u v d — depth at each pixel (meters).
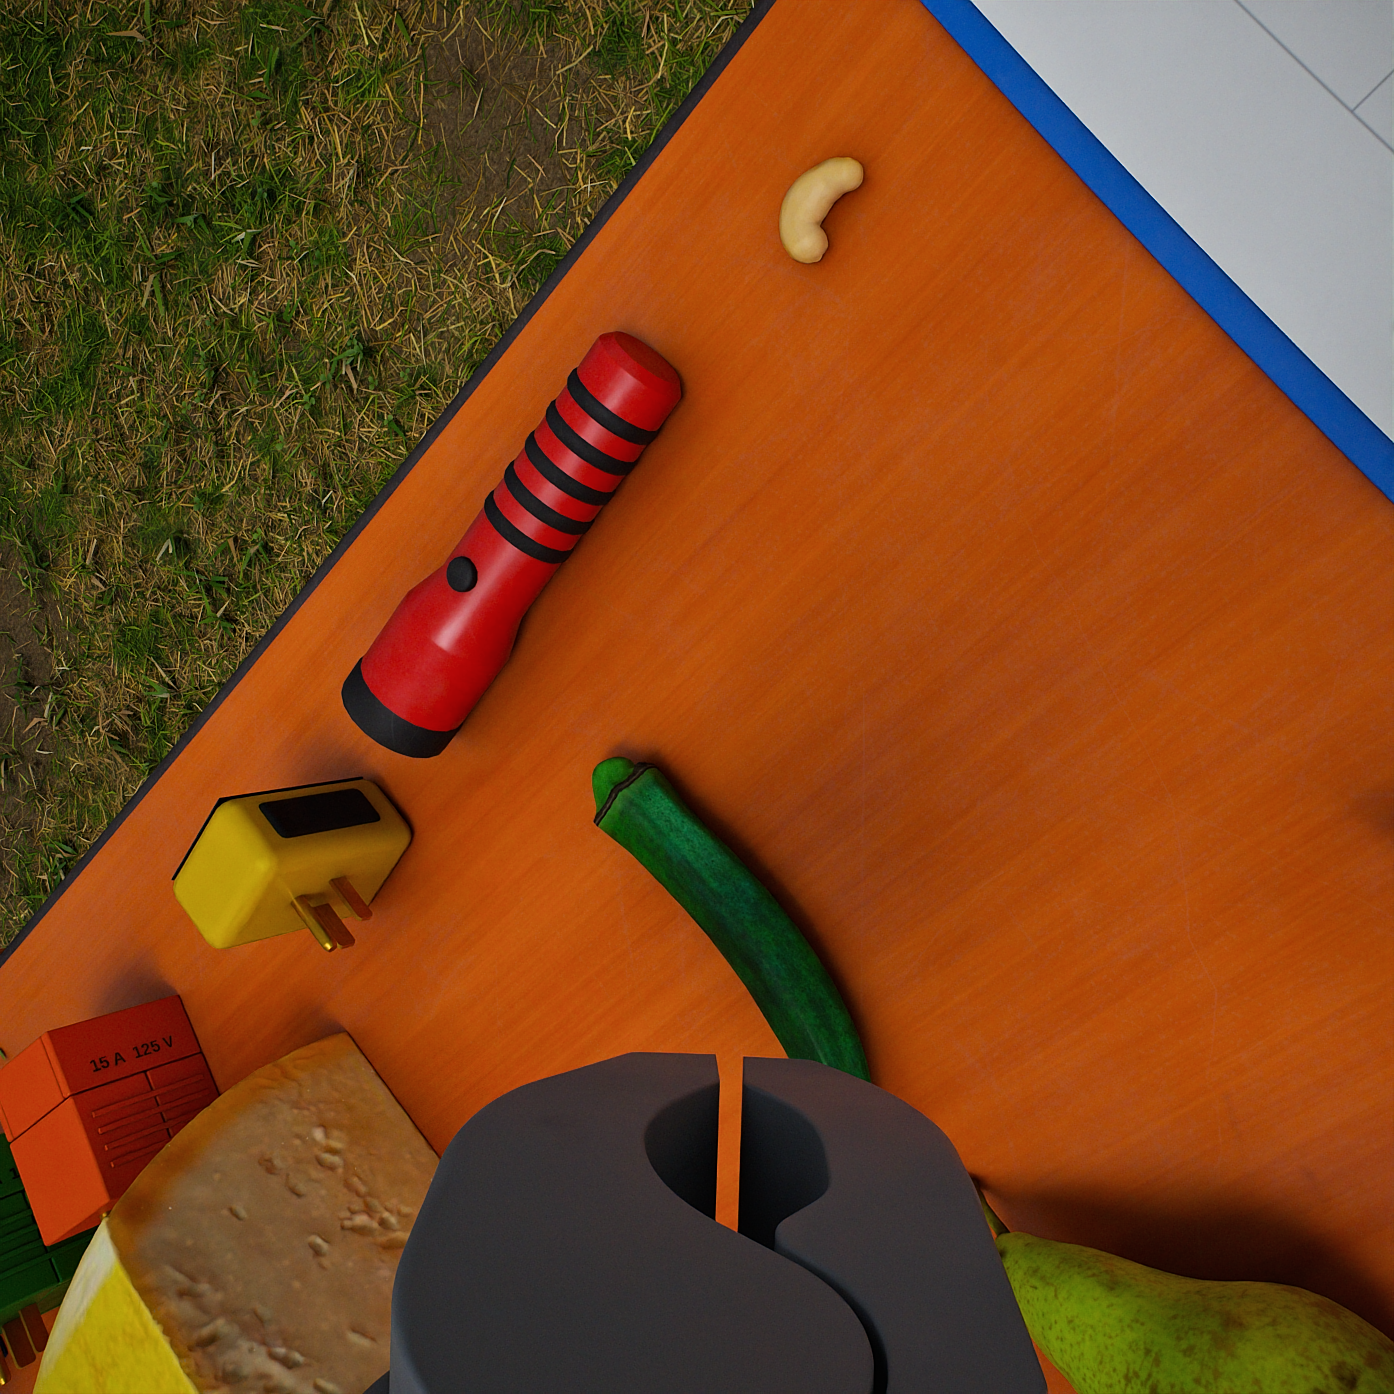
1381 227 0.316
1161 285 0.344
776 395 0.402
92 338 1.756
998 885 0.376
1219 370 0.338
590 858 0.450
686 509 0.421
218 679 1.680
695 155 0.412
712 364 0.413
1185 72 0.335
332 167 1.520
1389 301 0.316
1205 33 0.332
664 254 0.419
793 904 0.411
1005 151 0.363
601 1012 0.452
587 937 0.453
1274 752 0.337
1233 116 0.330
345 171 1.510
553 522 0.417
